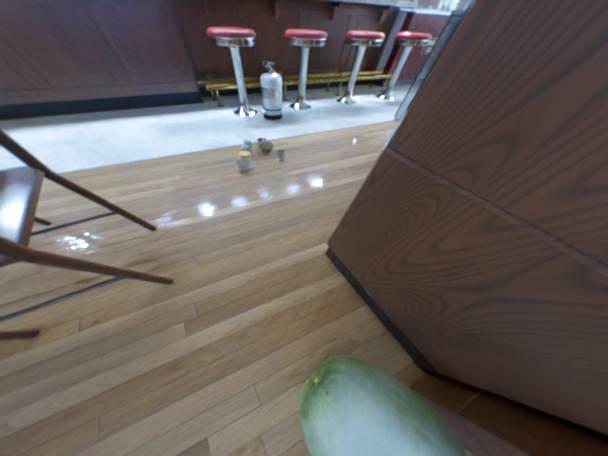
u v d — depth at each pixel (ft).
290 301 2.264
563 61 0.496
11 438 1.482
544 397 0.938
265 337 2.005
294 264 2.597
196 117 5.867
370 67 8.794
